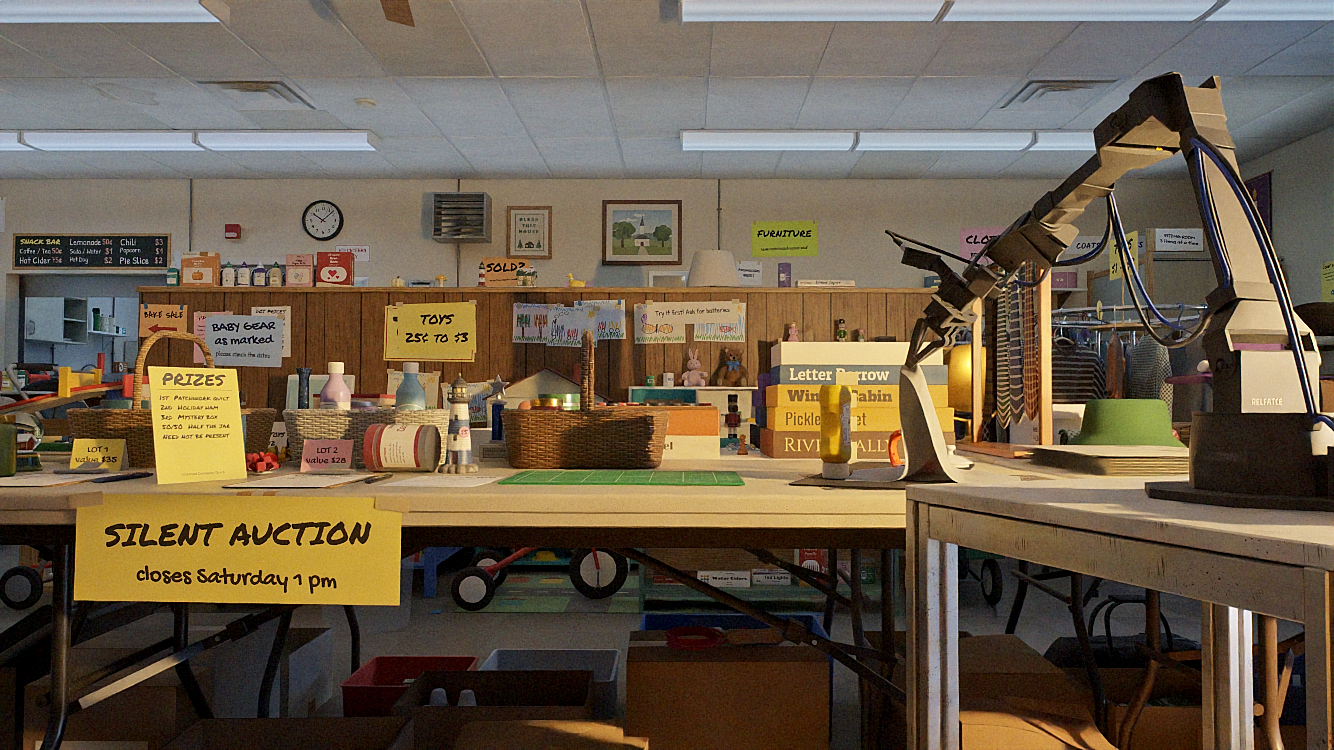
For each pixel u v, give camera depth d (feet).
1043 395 6.562
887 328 16.475
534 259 25.325
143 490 4.046
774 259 25.252
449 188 25.412
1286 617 1.993
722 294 16.527
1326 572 1.910
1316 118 19.778
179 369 4.542
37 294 26.173
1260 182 22.802
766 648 6.839
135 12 13.881
